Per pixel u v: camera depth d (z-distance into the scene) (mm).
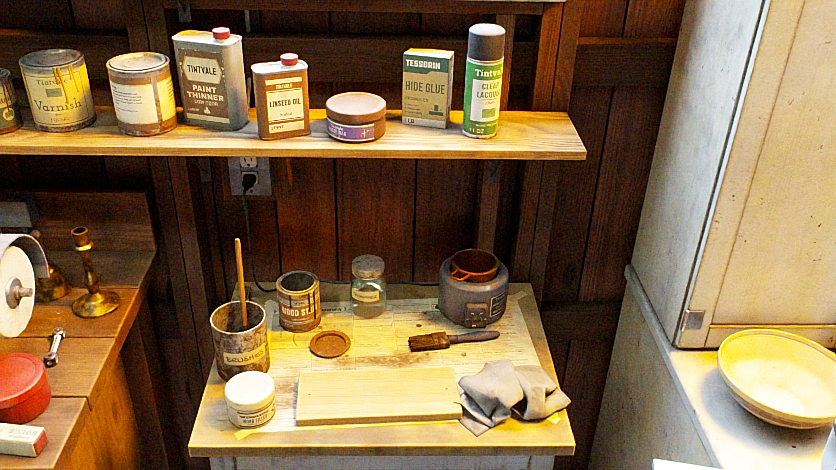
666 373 1533
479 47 1337
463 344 1569
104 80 1600
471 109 1401
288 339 1569
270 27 1550
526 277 1783
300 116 1397
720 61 1294
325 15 1540
